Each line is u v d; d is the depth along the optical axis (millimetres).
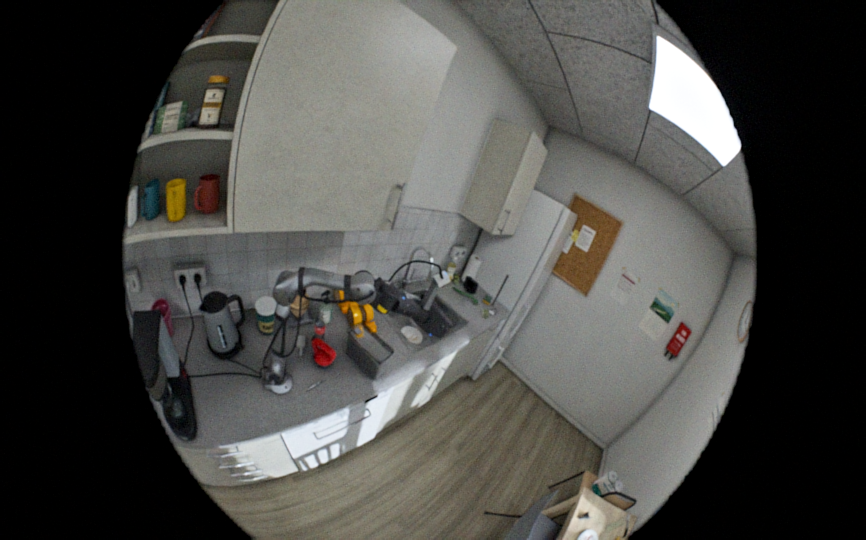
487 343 2054
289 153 470
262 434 448
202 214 391
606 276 1811
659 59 322
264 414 511
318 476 908
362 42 430
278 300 478
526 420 1921
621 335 1688
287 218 551
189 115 269
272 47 284
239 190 408
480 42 996
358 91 512
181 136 212
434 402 1835
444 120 1168
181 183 307
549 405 2180
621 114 995
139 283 245
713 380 516
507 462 1452
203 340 542
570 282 2060
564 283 2118
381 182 734
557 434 1812
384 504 921
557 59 909
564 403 2072
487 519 958
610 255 1777
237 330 686
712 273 952
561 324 2143
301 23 293
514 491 1199
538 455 1554
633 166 1526
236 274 725
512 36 900
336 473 988
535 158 1456
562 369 2118
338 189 633
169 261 422
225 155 493
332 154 563
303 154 501
